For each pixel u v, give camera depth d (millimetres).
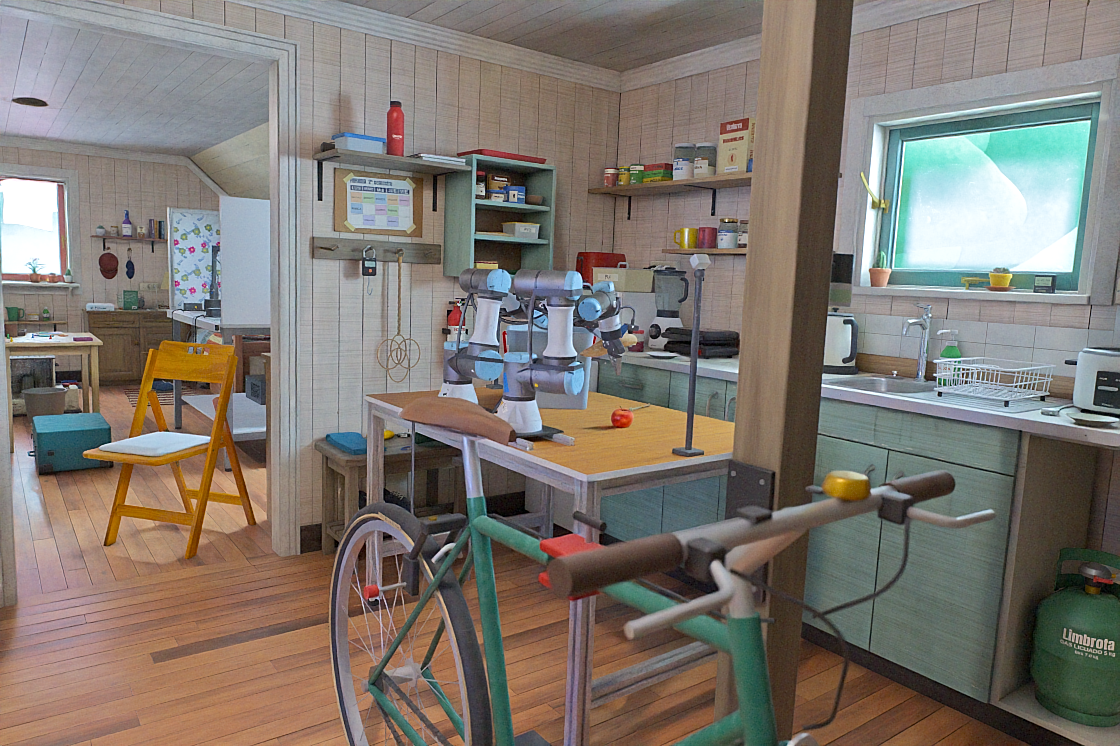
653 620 558
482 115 3559
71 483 4159
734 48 3363
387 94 3277
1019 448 2048
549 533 3269
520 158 3439
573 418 2447
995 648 2117
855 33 2934
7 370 4669
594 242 4044
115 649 2415
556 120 3807
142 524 3563
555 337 2009
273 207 3107
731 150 3287
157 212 7758
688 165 3477
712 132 3534
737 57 3376
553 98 3780
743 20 3093
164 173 7752
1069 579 2150
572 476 1797
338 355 3295
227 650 2438
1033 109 2529
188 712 2096
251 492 4134
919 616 2275
